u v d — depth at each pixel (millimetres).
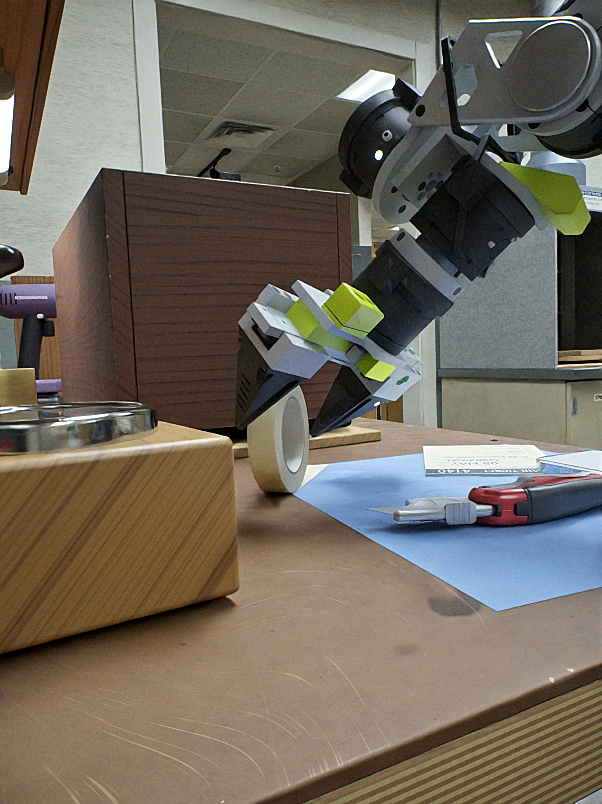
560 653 198
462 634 214
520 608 233
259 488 464
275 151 5282
